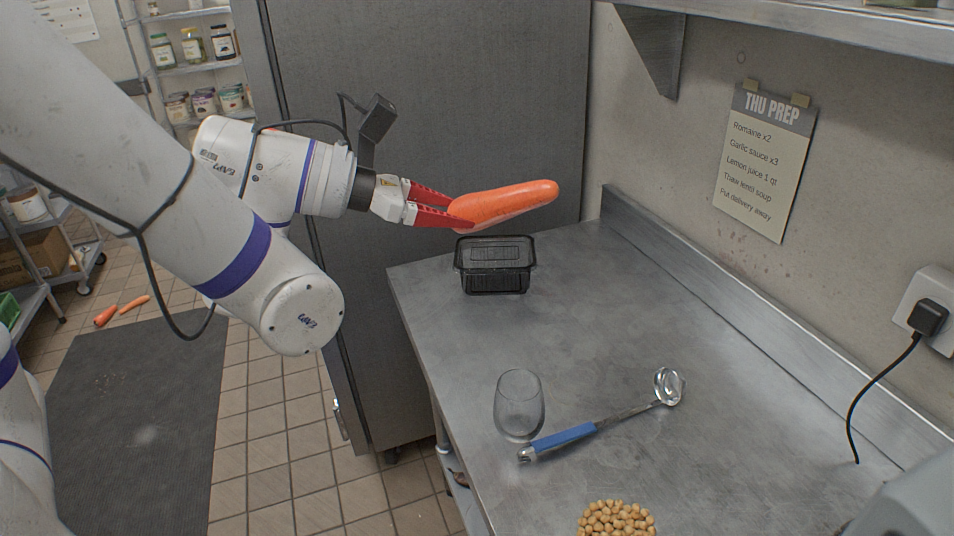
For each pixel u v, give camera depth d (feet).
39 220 7.894
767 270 2.797
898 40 1.299
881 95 1.942
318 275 1.695
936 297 1.762
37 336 7.663
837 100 2.144
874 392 2.184
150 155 1.205
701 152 3.099
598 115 4.128
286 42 3.045
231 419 6.183
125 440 5.836
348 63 3.262
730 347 2.902
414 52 3.393
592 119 4.231
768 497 2.060
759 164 2.660
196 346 7.402
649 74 3.071
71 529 4.771
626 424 2.468
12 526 1.170
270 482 5.393
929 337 1.757
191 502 5.129
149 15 11.193
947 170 1.758
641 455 2.304
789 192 2.512
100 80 1.107
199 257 1.381
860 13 1.385
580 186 4.530
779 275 2.719
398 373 4.817
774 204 2.625
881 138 1.989
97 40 10.978
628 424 2.467
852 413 2.322
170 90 12.225
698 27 2.847
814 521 1.940
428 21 3.321
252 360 7.150
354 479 5.444
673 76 3.126
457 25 3.408
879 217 2.080
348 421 4.895
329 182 1.982
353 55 3.248
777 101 2.445
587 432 2.366
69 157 1.060
